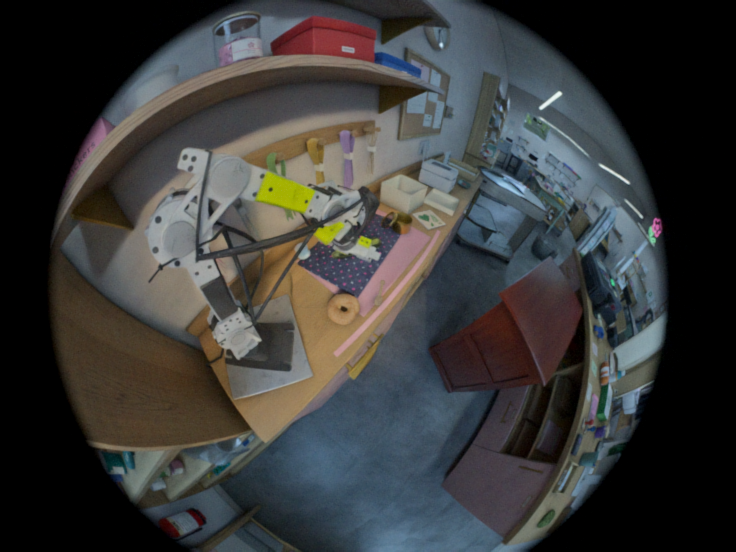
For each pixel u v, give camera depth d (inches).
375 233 25.28
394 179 28.44
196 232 5.20
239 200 12.77
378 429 39.15
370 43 4.41
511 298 19.44
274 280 21.35
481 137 53.75
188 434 6.24
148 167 4.57
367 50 5.01
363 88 13.72
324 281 21.23
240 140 10.04
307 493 27.02
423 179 33.66
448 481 24.64
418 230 26.06
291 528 16.94
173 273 11.48
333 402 43.22
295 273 21.87
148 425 3.30
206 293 7.47
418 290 61.47
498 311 21.94
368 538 16.14
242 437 14.22
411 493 26.91
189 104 2.67
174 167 6.71
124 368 4.01
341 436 38.08
